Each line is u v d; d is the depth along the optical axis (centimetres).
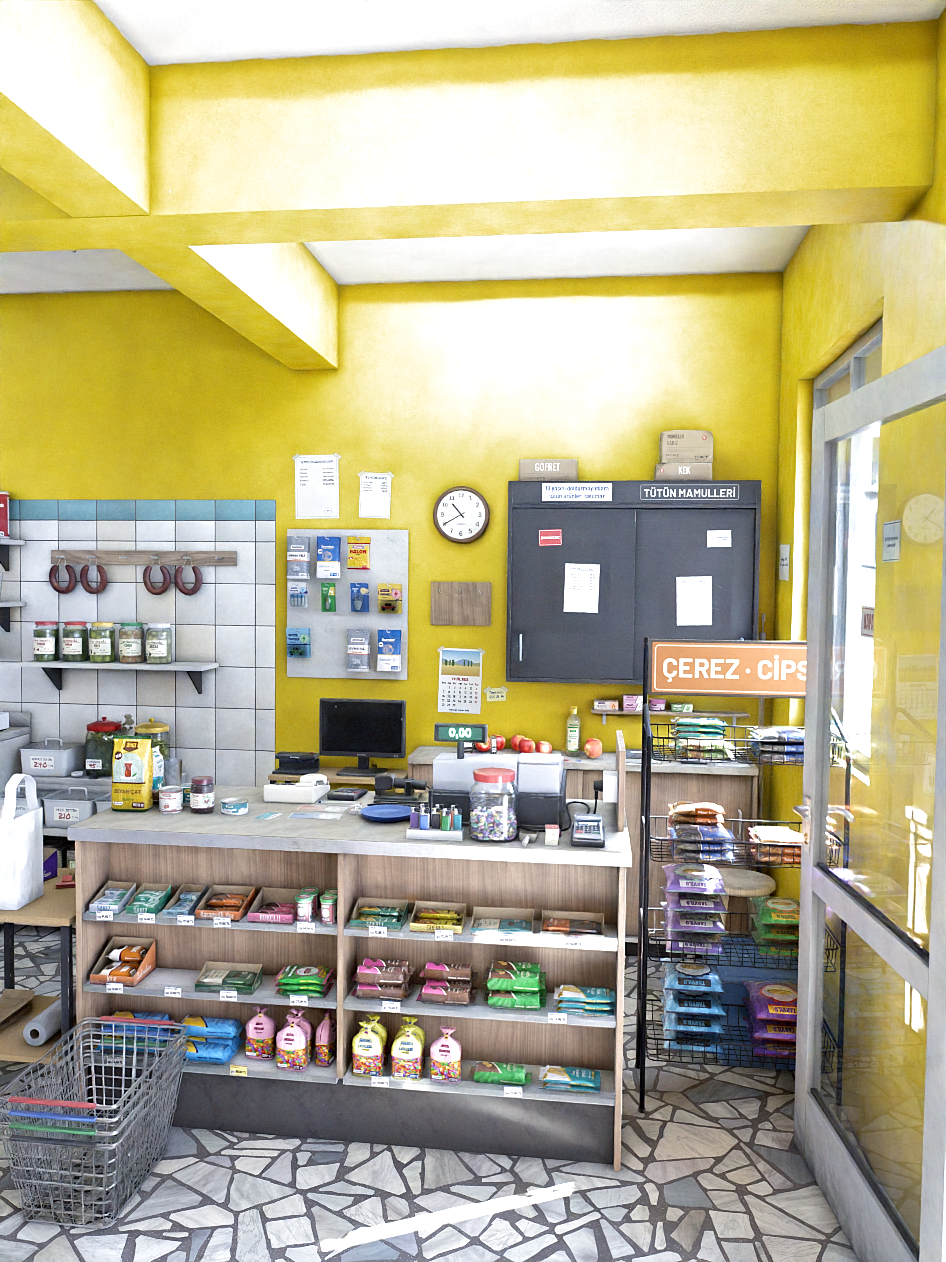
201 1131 295.0
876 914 235.2
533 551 439.9
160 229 280.0
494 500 460.4
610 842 281.3
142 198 264.4
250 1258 240.3
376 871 300.1
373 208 262.3
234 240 288.5
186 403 477.7
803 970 284.6
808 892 281.0
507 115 255.6
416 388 462.8
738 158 248.6
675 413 447.9
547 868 293.2
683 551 433.4
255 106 264.1
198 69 265.6
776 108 246.9
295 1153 284.4
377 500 467.4
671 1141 292.4
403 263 434.3
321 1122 291.2
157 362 478.6
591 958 292.7
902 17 241.2
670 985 308.9
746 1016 335.5
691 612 434.0
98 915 294.4
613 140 252.4
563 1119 281.7
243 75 264.1
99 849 305.3
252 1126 294.1
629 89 251.3
